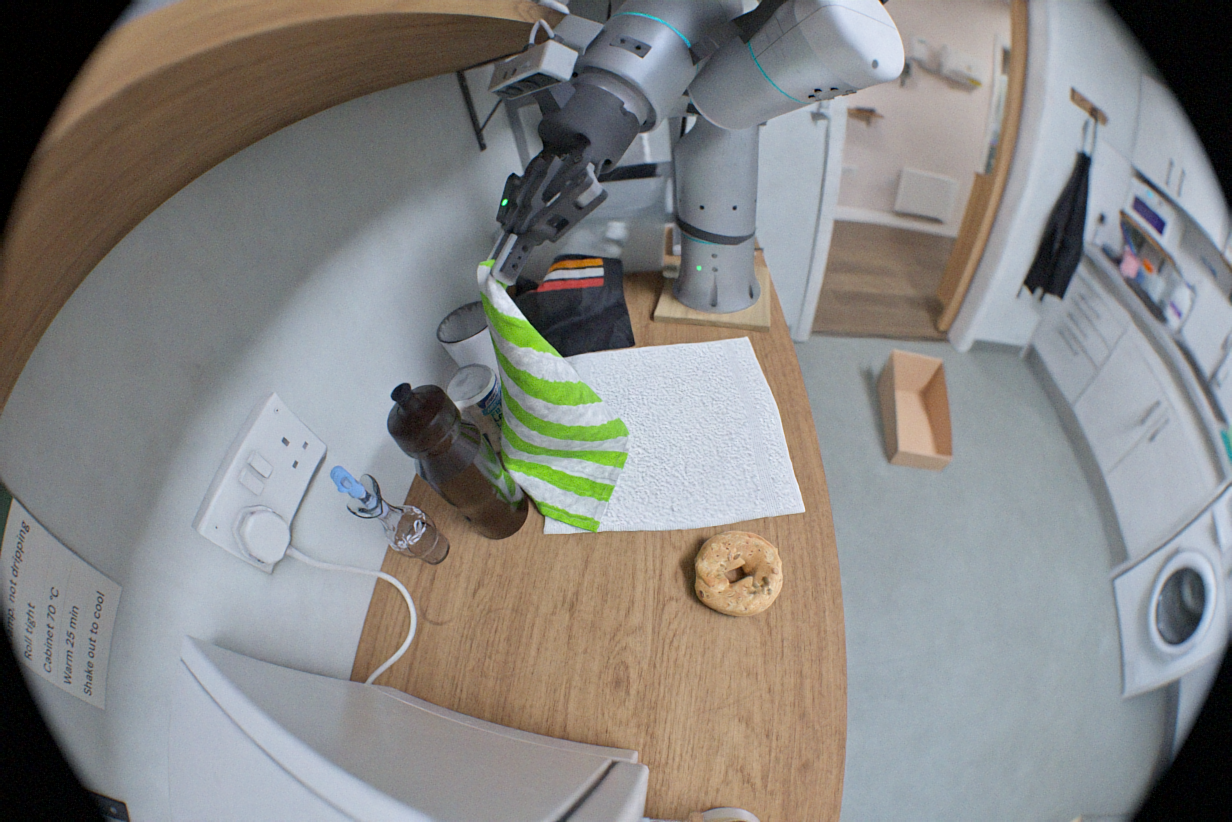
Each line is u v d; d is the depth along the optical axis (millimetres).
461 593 398
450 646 360
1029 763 443
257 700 107
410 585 409
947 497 1195
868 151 2167
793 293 1627
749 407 498
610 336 613
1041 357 1373
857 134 2084
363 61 157
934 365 1359
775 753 256
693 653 331
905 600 1017
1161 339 409
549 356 342
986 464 1228
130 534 119
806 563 366
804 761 244
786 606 343
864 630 996
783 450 450
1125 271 595
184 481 181
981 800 456
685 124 474
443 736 198
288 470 276
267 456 252
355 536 393
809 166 1145
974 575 984
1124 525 655
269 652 238
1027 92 537
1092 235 777
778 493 416
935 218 2419
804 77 194
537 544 427
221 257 201
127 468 124
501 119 678
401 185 433
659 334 619
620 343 607
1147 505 517
